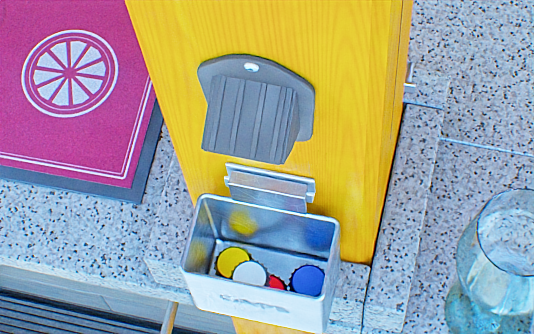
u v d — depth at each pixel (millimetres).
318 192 790
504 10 1055
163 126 1030
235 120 643
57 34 1069
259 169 771
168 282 963
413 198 924
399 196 925
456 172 996
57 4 1081
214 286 798
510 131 1008
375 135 694
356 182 757
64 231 997
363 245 877
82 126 1030
